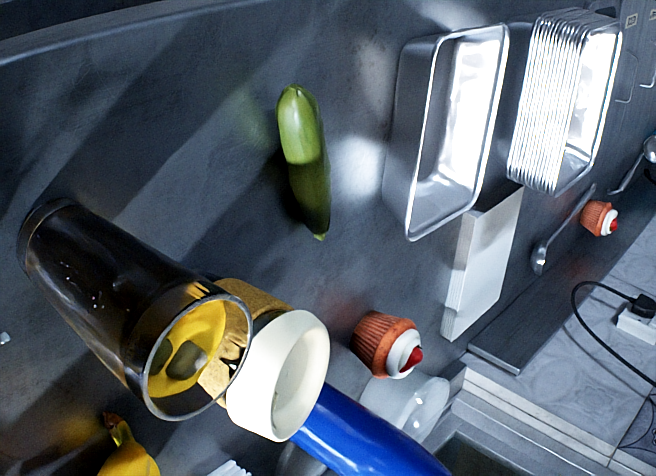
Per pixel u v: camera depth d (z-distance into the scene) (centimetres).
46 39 36.0
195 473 63.7
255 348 43.2
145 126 43.5
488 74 70.2
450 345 104.3
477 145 74.0
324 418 63.4
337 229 66.5
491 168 90.0
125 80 40.7
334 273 69.3
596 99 83.9
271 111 52.6
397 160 66.2
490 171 90.1
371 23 57.8
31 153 37.3
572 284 126.9
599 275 130.3
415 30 63.5
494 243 95.5
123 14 41.1
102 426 50.8
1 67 33.3
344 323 75.0
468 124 73.5
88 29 37.9
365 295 76.2
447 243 88.1
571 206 128.0
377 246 74.0
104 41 38.3
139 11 41.8
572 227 134.4
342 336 75.9
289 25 50.2
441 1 64.9
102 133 41.0
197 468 63.6
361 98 61.1
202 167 49.2
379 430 62.0
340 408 64.1
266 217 57.3
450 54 70.2
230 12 45.2
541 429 102.2
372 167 67.1
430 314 93.0
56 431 46.9
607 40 79.7
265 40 48.9
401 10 60.4
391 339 74.4
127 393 51.9
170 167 46.7
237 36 46.6
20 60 34.1
